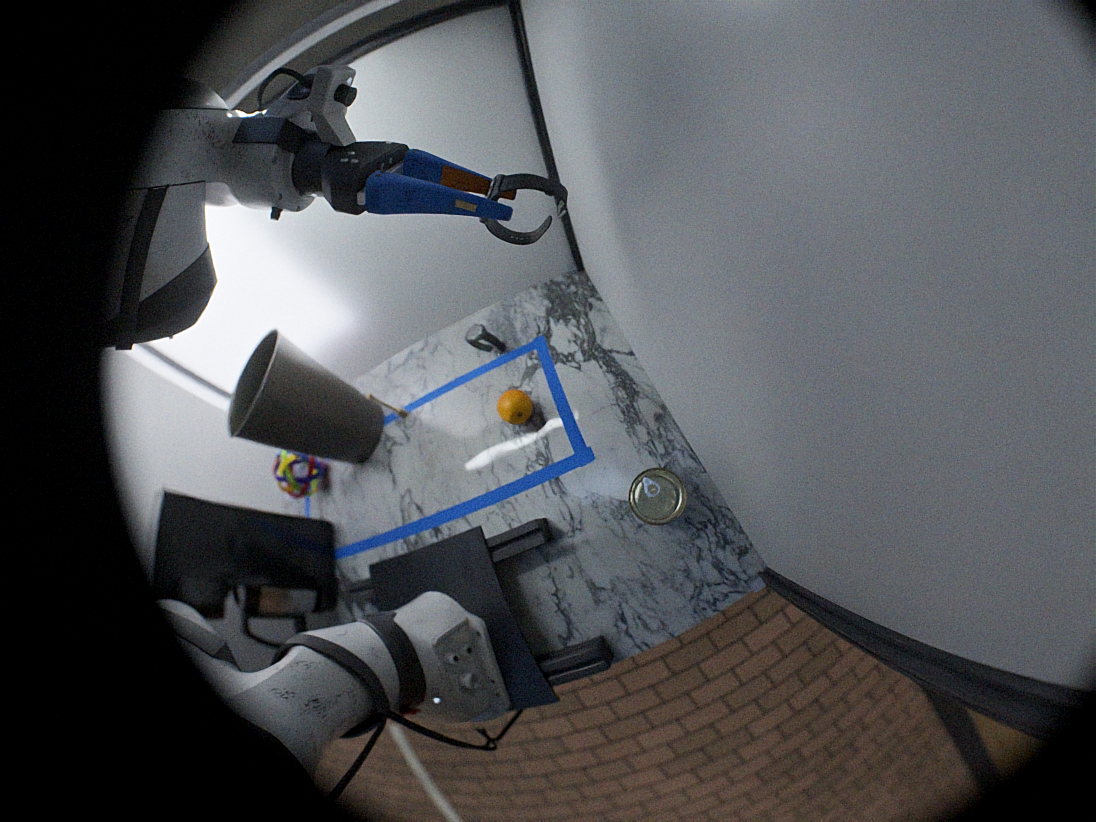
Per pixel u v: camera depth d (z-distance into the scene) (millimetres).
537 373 499
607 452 417
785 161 71
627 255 277
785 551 222
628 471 400
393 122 216
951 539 54
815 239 77
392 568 244
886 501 85
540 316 580
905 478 74
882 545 92
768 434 167
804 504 155
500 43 213
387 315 448
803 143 61
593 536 345
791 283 97
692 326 207
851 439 97
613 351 524
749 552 326
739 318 143
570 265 650
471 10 144
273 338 227
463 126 290
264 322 229
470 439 423
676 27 65
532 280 623
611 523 356
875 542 97
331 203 94
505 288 596
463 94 249
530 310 592
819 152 59
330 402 289
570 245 583
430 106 234
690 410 324
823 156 59
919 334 57
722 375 196
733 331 155
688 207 136
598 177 244
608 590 301
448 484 374
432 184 142
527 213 484
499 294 599
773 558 269
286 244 203
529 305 601
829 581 154
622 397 470
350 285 346
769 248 99
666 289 221
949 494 55
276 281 218
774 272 103
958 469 52
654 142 129
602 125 174
